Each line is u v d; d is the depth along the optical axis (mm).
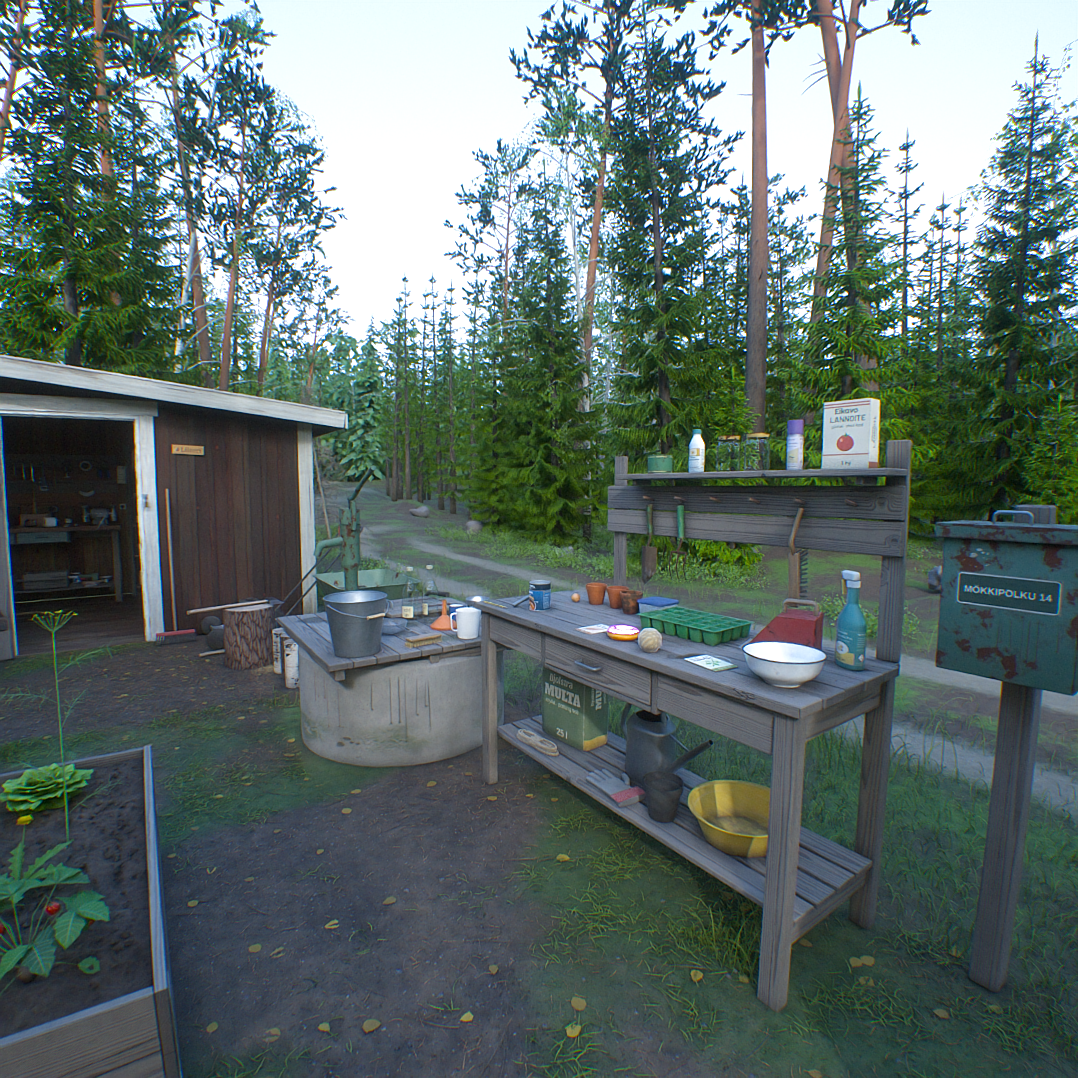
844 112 10794
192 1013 1377
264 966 1534
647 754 2086
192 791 2459
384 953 1596
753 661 1443
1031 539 1201
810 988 1466
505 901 1817
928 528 12379
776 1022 1366
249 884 1873
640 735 2100
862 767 1667
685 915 1744
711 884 1886
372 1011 1407
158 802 2358
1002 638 1269
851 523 1693
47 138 9012
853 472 1573
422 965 1557
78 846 1457
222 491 5171
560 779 2616
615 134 19206
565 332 13444
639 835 2174
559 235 13263
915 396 9053
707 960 1574
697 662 1636
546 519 13329
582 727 2370
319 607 6410
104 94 12468
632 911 1769
